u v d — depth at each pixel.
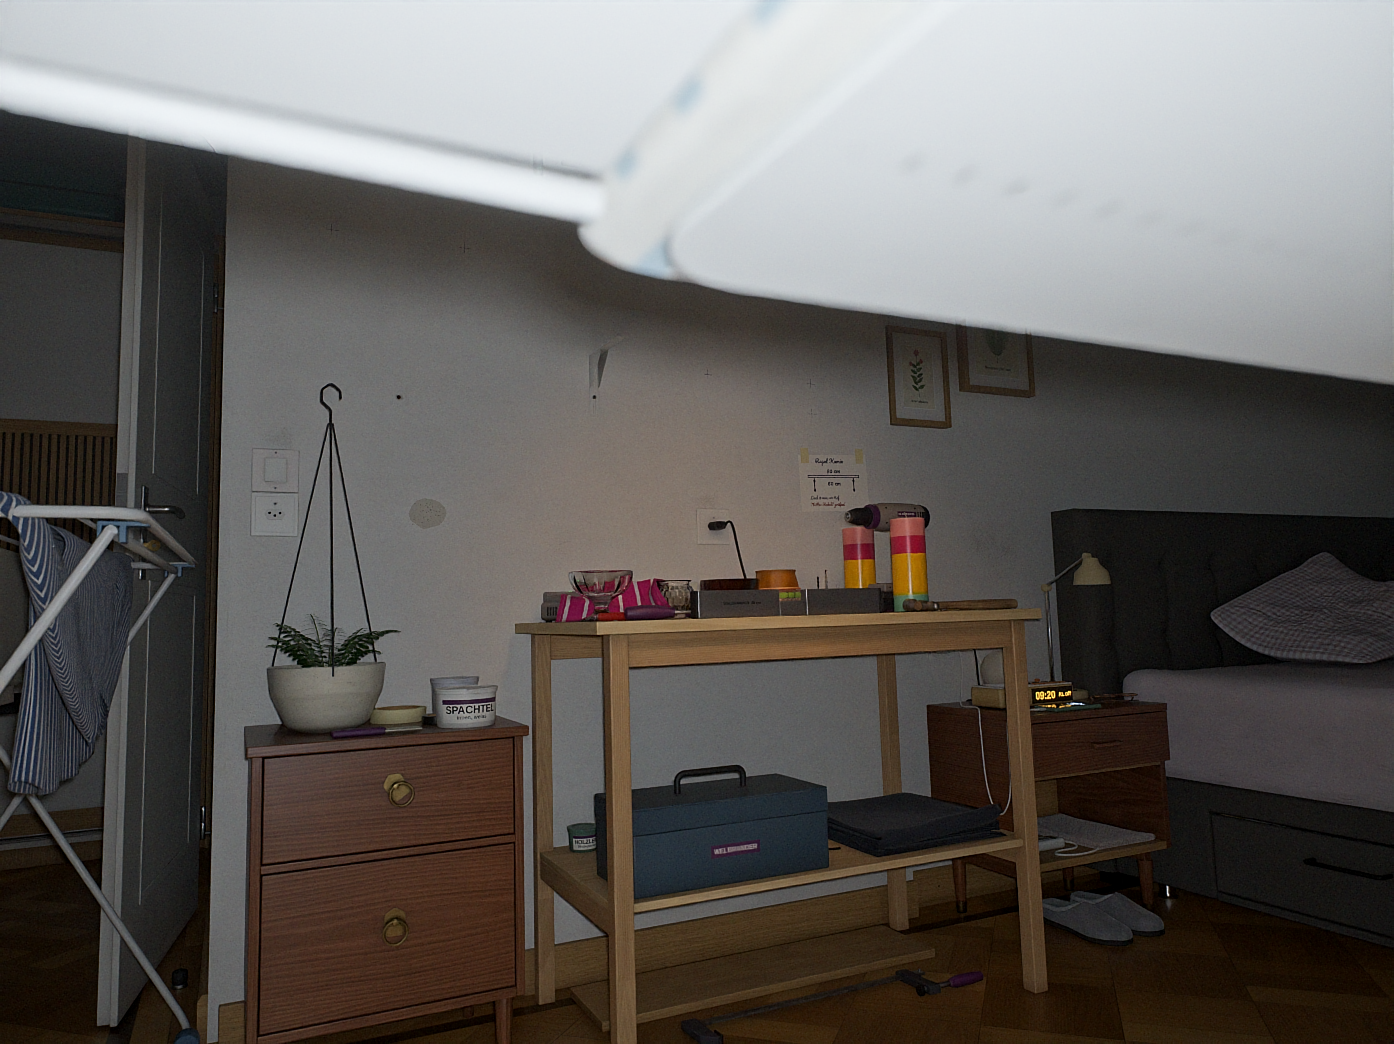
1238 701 2.370
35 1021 1.971
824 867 1.816
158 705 2.243
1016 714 2.025
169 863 2.353
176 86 0.164
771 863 1.769
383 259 2.082
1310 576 3.003
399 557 2.030
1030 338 2.936
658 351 2.345
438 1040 1.826
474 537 2.103
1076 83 0.160
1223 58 0.154
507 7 0.145
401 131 0.181
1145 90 0.163
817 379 2.539
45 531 1.086
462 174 0.198
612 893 1.613
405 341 2.084
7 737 3.326
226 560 1.946
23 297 3.486
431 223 2.136
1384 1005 1.859
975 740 2.415
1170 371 3.241
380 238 2.084
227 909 1.825
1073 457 3.002
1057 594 2.808
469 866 1.658
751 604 1.777
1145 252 0.238
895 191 0.199
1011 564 2.846
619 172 0.209
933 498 2.746
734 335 2.443
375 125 0.179
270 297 1.975
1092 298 0.273
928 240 0.227
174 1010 1.850
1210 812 2.386
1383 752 2.070
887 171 0.190
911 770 2.613
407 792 1.625
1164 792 2.439
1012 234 0.224
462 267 2.156
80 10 0.143
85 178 3.578
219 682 1.917
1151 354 3.209
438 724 1.725
